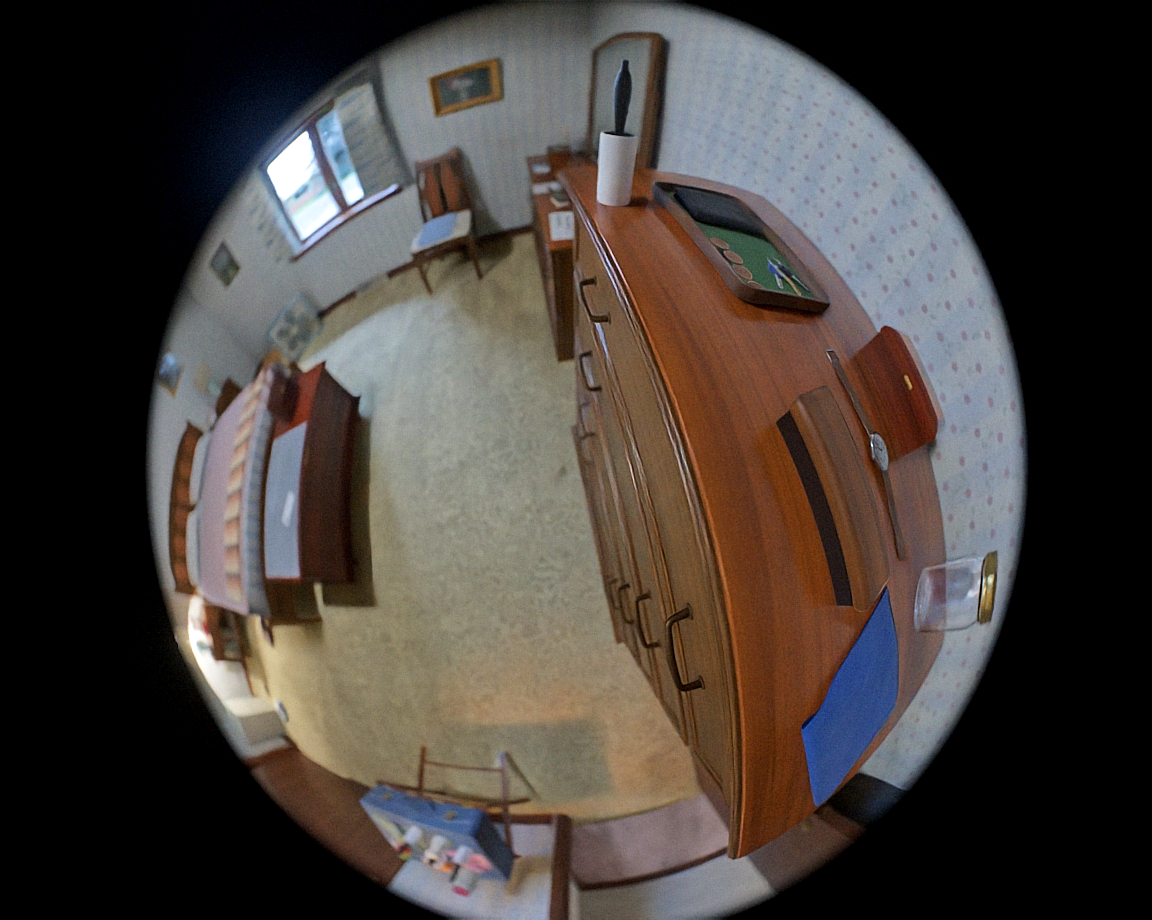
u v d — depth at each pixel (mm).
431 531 1330
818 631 139
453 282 1882
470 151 1176
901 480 176
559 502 1397
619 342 344
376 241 1546
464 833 352
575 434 1328
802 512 166
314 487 981
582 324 592
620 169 223
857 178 134
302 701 830
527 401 1553
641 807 857
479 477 1422
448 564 1286
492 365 1624
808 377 202
